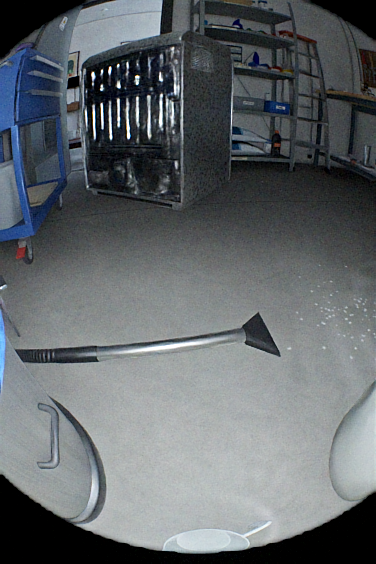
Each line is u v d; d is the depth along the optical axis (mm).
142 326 697
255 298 798
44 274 881
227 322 715
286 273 907
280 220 1281
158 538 222
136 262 953
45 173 1517
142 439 434
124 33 2786
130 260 964
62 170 1332
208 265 942
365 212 1484
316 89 2121
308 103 2246
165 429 457
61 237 1122
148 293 812
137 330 685
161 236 1119
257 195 1585
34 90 647
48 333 650
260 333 647
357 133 2403
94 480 274
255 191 1651
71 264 938
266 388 539
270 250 1035
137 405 501
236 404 509
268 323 710
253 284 855
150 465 386
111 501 298
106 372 567
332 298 791
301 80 2083
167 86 1007
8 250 1031
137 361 601
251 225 1221
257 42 1673
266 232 1165
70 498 189
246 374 574
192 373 578
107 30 2651
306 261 973
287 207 1438
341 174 2385
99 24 2501
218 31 1447
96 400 500
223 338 625
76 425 360
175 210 1356
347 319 709
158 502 313
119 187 1425
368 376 530
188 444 430
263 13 1323
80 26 2387
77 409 473
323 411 472
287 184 1840
